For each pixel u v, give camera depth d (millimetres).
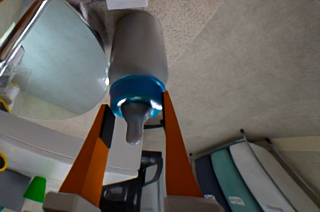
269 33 1075
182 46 232
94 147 117
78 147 467
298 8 940
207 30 1201
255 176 1549
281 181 1496
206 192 1846
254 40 1138
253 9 1019
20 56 257
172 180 72
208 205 58
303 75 1208
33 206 1666
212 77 1421
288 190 1458
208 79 1441
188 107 1694
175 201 62
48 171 529
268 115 1569
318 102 1335
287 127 1614
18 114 360
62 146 458
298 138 1658
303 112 1440
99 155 118
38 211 1642
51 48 237
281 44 1098
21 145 428
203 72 1410
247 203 1554
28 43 240
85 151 116
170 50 239
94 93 269
